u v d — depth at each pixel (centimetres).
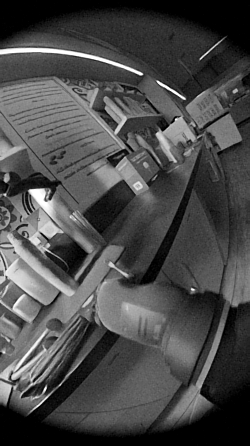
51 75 65.8
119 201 84.5
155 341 6.0
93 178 77.3
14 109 50.4
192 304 5.2
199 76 256.0
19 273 33.2
